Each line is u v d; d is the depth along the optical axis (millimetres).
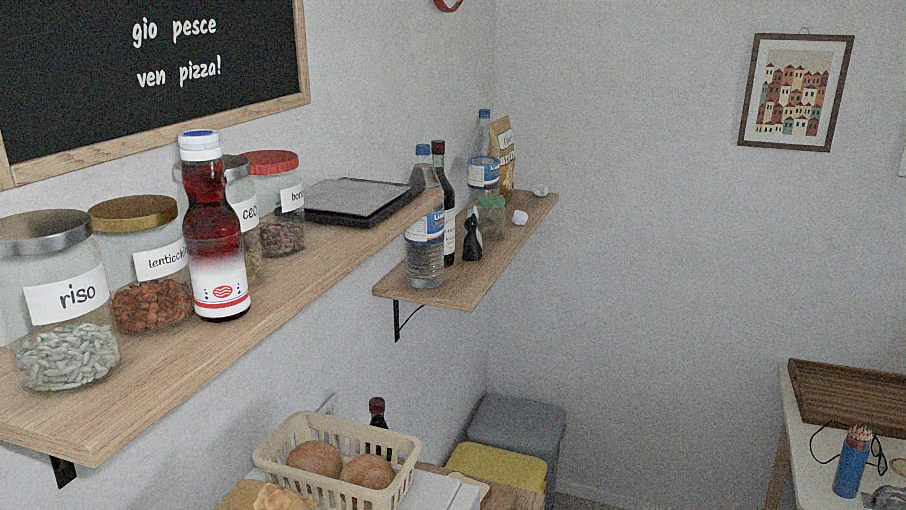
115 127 760
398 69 1469
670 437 2359
